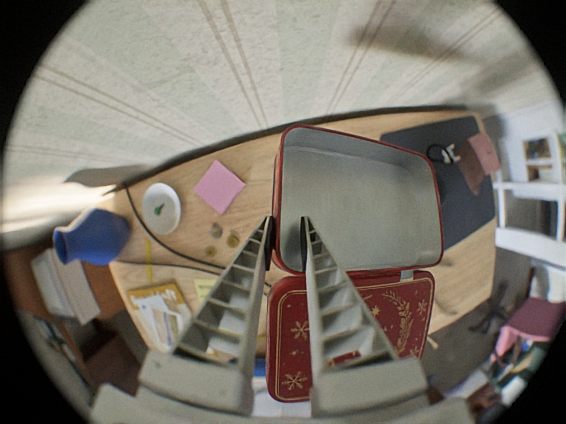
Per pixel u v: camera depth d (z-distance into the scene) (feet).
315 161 0.475
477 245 1.280
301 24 0.379
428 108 1.280
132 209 1.245
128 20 0.179
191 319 0.171
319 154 0.482
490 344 4.307
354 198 0.474
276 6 0.298
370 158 0.509
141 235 1.265
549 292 2.626
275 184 0.407
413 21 0.340
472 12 0.206
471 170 1.179
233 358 1.349
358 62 0.611
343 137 0.425
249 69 0.554
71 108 0.295
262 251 0.285
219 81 0.573
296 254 0.416
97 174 0.853
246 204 1.243
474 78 0.656
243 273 0.254
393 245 0.470
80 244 0.756
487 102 1.038
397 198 0.504
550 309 1.534
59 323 1.513
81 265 1.725
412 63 0.606
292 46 0.476
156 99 0.523
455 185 1.221
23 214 0.556
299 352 0.326
